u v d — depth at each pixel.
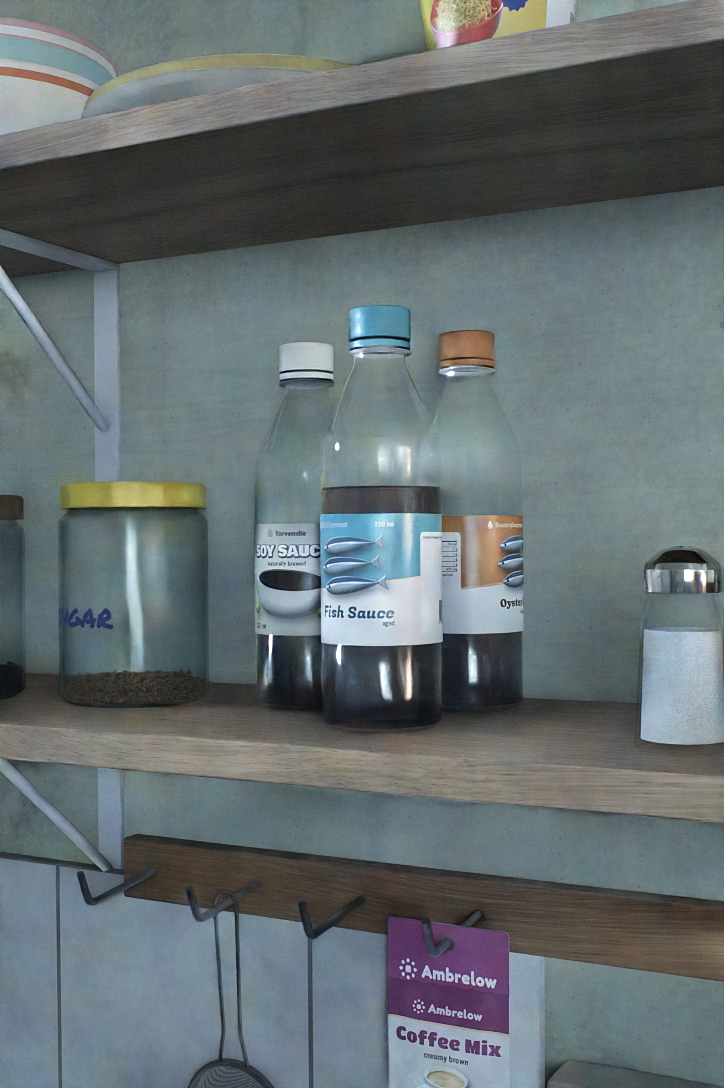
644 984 0.719
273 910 0.808
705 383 0.703
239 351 0.838
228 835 0.843
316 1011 0.801
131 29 0.876
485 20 0.584
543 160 0.648
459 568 0.679
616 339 0.726
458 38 0.591
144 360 0.872
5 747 0.654
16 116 0.729
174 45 0.860
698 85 0.542
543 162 0.652
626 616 0.723
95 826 0.892
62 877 0.891
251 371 0.834
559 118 0.584
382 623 0.606
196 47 0.853
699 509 0.705
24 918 0.907
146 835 0.867
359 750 0.564
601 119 0.585
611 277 0.727
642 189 0.703
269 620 0.701
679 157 0.644
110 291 0.879
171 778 0.863
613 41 0.511
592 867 0.733
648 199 0.717
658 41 0.503
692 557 0.546
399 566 0.607
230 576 0.842
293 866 0.802
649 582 0.553
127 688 0.713
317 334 0.812
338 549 0.614
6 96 0.723
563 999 0.740
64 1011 0.891
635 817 0.721
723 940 0.683
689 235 0.707
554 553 0.742
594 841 0.732
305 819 0.817
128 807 0.879
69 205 0.727
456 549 0.679
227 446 0.842
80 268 0.893
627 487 0.723
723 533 0.699
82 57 0.747
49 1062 0.897
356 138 0.611
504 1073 0.690
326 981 0.798
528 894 0.733
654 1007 0.717
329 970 0.797
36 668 0.915
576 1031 0.737
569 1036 0.739
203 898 0.832
